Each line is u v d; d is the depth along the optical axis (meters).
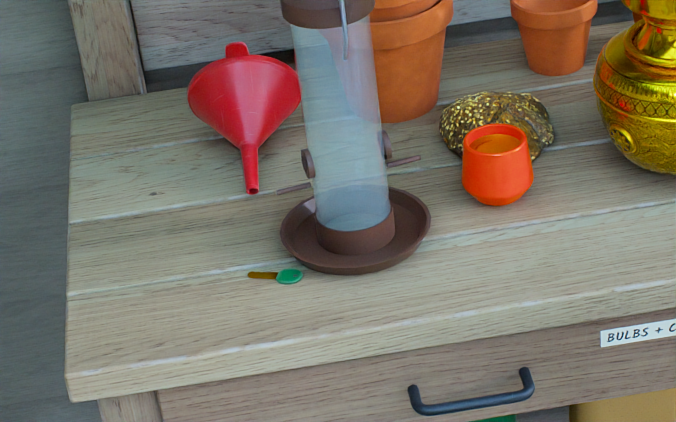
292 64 1.992
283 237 1.600
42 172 2.019
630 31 1.622
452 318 1.496
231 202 1.688
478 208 1.632
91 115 1.868
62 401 2.206
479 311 1.497
